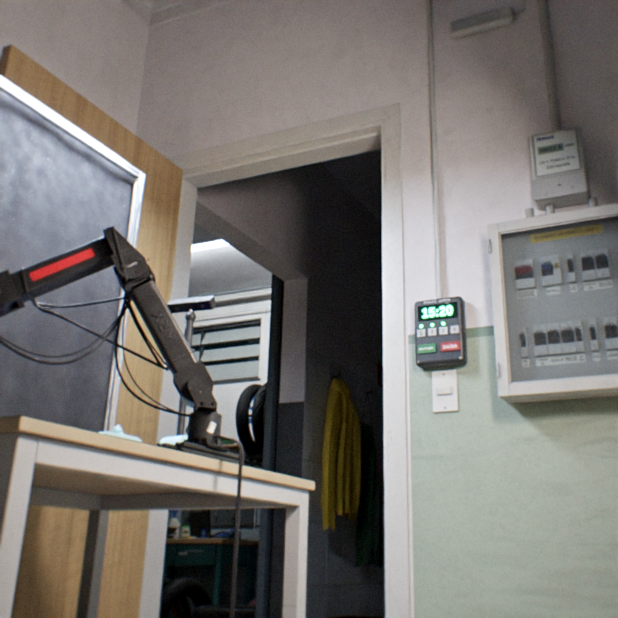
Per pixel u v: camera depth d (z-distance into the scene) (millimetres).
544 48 2479
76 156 2092
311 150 2844
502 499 2095
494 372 2226
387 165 2621
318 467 4227
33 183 1930
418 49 2746
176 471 1313
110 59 3135
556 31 2534
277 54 3028
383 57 2800
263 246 4051
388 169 2614
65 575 2185
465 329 2288
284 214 4323
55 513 2186
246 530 6375
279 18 3093
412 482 2215
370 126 2715
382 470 5027
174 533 6537
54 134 2025
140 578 2458
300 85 2921
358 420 4519
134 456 1224
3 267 1810
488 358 2248
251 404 6769
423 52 2732
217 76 3126
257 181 4097
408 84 2711
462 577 2069
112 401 2029
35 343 1863
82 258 1506
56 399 1898
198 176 3045
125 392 2525
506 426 2159
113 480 1588
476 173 2476
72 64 2924
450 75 2650
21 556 2059
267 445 4154
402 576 2129
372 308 5304
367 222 5462
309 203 4641
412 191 2553
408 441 2262
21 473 1022
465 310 2329
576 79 2443
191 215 3098
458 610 2045
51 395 1888
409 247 2484
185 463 1323
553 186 2255
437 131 2593
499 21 2608
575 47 2484
